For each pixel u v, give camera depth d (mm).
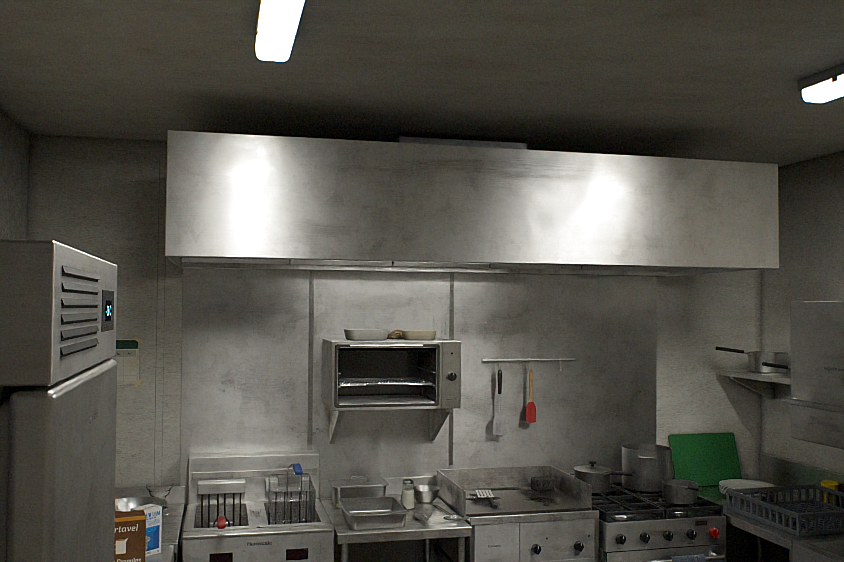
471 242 3213
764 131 3606
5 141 3364
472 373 4238
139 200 3891
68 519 1054
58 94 3060
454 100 3117
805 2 2085
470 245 3212
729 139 3784
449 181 3200
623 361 4435
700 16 2195
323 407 4057
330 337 4076
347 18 2236
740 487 4207
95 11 2190
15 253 956
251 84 2910
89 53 2558
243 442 3964
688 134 3685
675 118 3378
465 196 3213
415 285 4183
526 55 2553
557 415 4338
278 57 2341
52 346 964
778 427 4477
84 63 2665
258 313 3999
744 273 4625
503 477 4203
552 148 4038
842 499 3863
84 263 1176
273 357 4009
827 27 2268
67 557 1049
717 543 3791
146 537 2961
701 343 4549
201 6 2151
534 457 4301
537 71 2725
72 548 1085
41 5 2147
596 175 3344
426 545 4097
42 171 3795
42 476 955
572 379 4364
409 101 3137
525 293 4318
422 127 3590
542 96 3047
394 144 3154
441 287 4214
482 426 4242
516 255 3254
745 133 3651
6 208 3399
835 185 4084
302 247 3062
